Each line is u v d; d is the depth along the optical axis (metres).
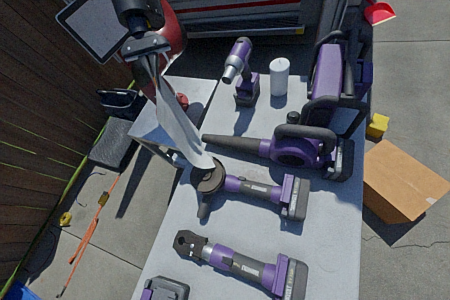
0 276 1.427
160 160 1.661
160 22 0.439
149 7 0.390
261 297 0.480
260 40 2.021
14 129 1.353
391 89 1.423
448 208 1.043
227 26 1.704
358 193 0.528
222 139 0.644
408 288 0.947
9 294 1.446
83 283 1.358
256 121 0.712
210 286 0.518
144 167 1.670
